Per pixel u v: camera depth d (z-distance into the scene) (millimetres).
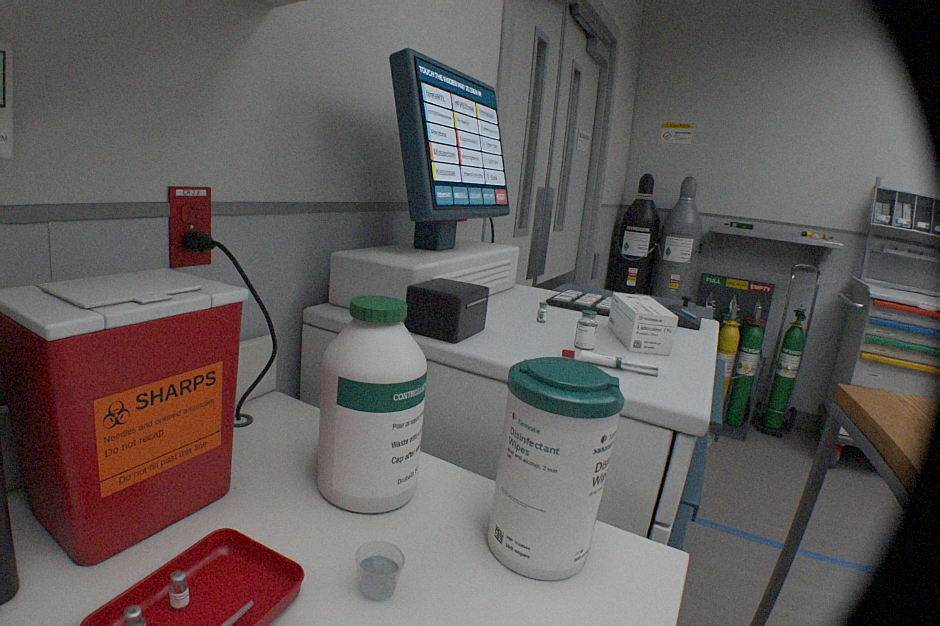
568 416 438
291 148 860
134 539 485
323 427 581
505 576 483
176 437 504
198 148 715
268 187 834
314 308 905
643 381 642
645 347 758
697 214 2925
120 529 469
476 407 723
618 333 833
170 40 648
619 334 827
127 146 630
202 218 737
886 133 2377
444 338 757
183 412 505
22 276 554
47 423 415
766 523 1935
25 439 465
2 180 519
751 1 2703
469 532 548
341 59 919
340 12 894
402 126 854
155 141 660
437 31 1161
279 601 408
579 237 2807
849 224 2577
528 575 480
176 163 691
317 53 868
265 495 592
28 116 528
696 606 1512
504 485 494
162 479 500
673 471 575
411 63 832
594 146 2687
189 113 693
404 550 515
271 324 712
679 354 763
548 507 460
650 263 3113
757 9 2692
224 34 712
